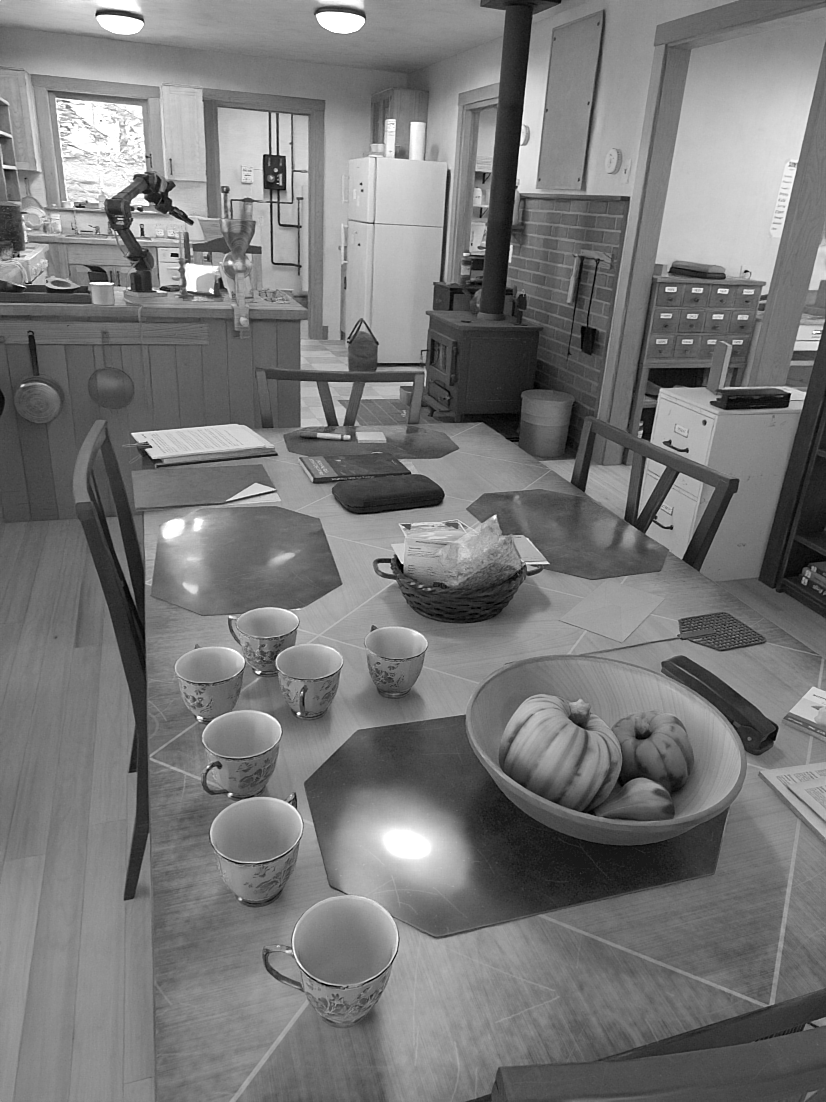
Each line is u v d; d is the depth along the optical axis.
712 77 4.323
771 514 3.190
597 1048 0.633
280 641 1.052
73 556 3.109
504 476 1.957
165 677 1.072
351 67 7.194
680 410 3.113
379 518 1.651
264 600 1.285
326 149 7.402
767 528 3.215
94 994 1.443
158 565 1.380
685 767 0.855
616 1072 0.476
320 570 1.400
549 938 0.725
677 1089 0.472
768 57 4.377
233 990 0.660
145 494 1.677
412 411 2.388
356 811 0.857
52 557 3.090
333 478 1.829
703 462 3.005
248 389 3.460
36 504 3.374
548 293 5.048
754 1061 0.492
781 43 4.368
